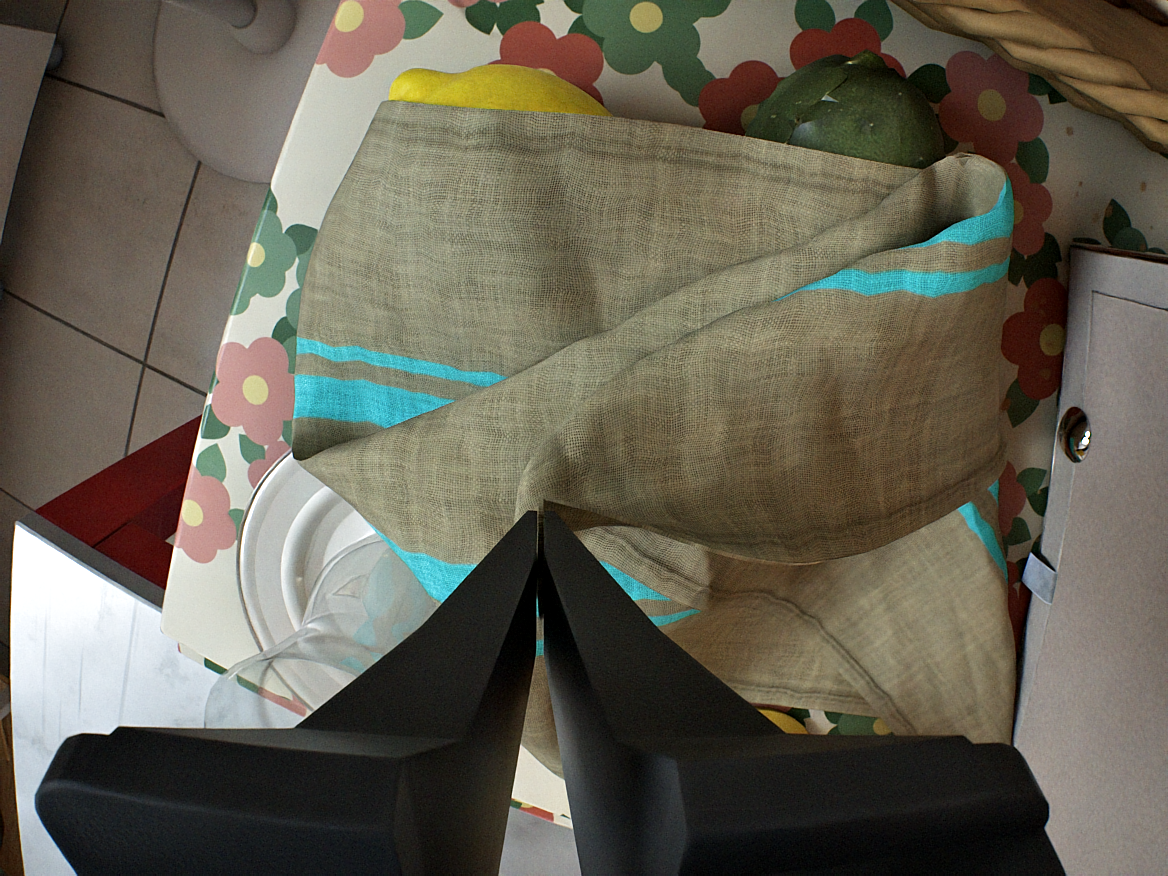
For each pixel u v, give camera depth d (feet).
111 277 3.244
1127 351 0.572
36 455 3.532
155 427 3.424
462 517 0.549
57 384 3.412
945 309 0.489
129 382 3.375
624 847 0.222
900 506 0.563
